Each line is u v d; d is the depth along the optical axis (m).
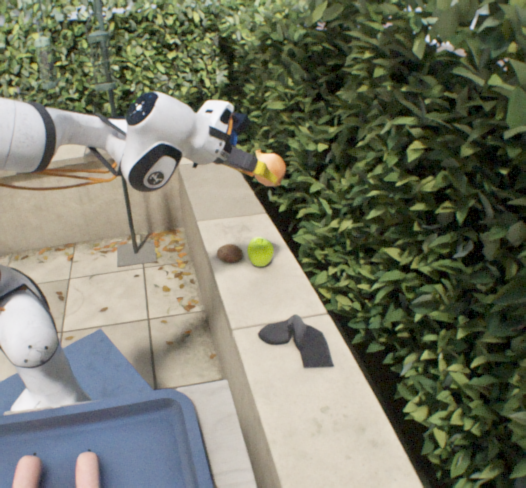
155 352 1.652
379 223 1.005
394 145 0.855
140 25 2.088
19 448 0.385
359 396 0.800
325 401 0.797
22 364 0.653
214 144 0.702
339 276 1.306
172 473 0.365
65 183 2.095
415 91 0.769
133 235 2.132
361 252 1.142
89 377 1.029
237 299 1.057
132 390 0.994
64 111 0.626
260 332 0.946
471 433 0.759
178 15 1.974
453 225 0.858
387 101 0.926
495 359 0.703
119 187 2.177
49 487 0.352
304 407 0.789
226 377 1.435
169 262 2.147
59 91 2.203
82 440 0.394
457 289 0.845
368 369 1.470
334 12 0.924
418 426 1.153
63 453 0.382
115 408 0.408
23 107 0.519
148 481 0.359
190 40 2.105
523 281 0.631
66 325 1.793
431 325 0.894
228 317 1.009
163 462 0.375
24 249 2.299
